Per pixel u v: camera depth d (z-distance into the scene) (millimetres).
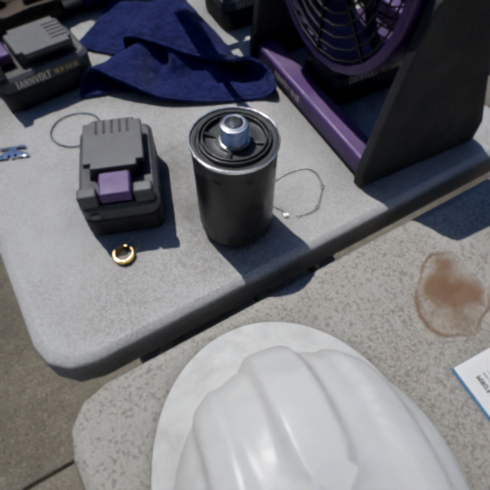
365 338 421
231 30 681
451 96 461
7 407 1105
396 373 404
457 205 506
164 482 341
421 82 418
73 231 483
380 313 435
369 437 250
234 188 386
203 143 382
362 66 451
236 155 381
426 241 480
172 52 605
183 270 459
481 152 550
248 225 435
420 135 491
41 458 1044
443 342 419
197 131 395
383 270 460
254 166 373
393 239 481
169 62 608
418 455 244
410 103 435
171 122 574
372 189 517
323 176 527
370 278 455
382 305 439
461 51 411
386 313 435
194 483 261
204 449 261
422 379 401
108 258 466
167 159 540
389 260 467
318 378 275
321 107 547
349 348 408
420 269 461
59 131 564
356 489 230
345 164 538
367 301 442
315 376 273
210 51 606
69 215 495
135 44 610
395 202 510
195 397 374
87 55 585
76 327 425
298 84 569
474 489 355
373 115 584
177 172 529
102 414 383
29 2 652
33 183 519
